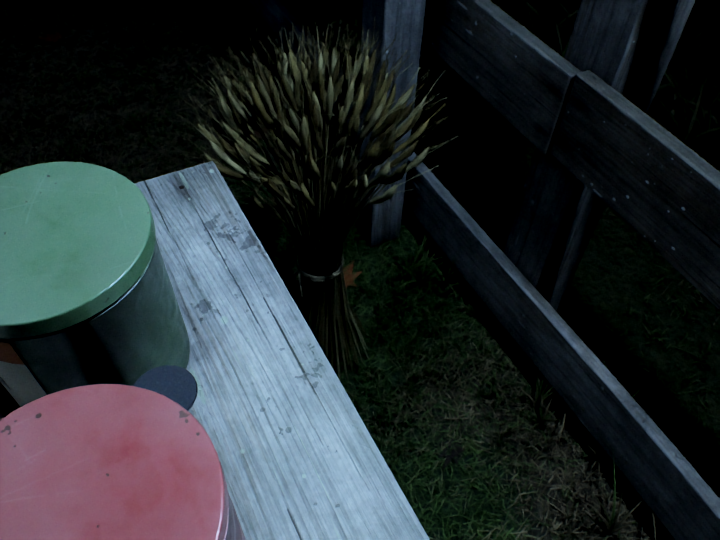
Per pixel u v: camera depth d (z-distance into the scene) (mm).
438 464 1167
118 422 277
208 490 259
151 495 257
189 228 528
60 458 266
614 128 831
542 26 1937
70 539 245
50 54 1995
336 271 1088
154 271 364
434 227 1399
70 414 279
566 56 897
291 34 1780
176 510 254
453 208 1299
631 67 827
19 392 370
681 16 799
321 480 394
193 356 449
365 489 391
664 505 1014
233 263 504
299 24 1740
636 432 1016
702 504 929
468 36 1045
